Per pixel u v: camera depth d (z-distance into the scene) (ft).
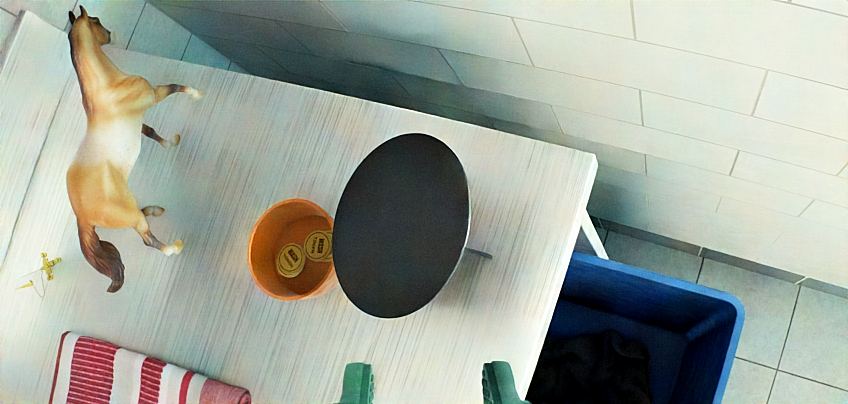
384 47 2.343
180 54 2.977
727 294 2.478
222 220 2.002
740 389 3.971
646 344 4.224
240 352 1.887
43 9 2.265
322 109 1.960
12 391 2.186
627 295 3.263
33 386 2.152
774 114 1.710
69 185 1.710
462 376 1.656
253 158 2.009
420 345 1.710
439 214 1.450
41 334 2.183
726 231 3.270
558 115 2.432
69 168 1.720
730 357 2.425
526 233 1.677
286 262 1.865
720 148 2.137
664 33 1.519
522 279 1.656
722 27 1.383
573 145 2.752
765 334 3.987
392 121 1.872
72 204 1.720
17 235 2.328
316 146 1.940
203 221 2.026
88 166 1.690
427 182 1.475
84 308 2.131
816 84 1.449
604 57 1.785
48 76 2.309
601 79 1.947
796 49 1.338
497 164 1.741
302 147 1.956
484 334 1.660
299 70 3.052
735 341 2.431
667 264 4.302
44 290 2.218
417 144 1.502
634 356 3.983
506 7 1.696
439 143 1.485
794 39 1.303
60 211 2.265
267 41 2.743
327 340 1.801
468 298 1.693
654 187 2.946
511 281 1.665
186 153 2.106
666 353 4.167
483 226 1.719
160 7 2.723
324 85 3.181
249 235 1.957
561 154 1.688
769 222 2.798
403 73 2.576
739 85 1.628
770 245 3.212
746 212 2.783
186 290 1.996
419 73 2.508
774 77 1.506
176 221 2.063
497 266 1.685
